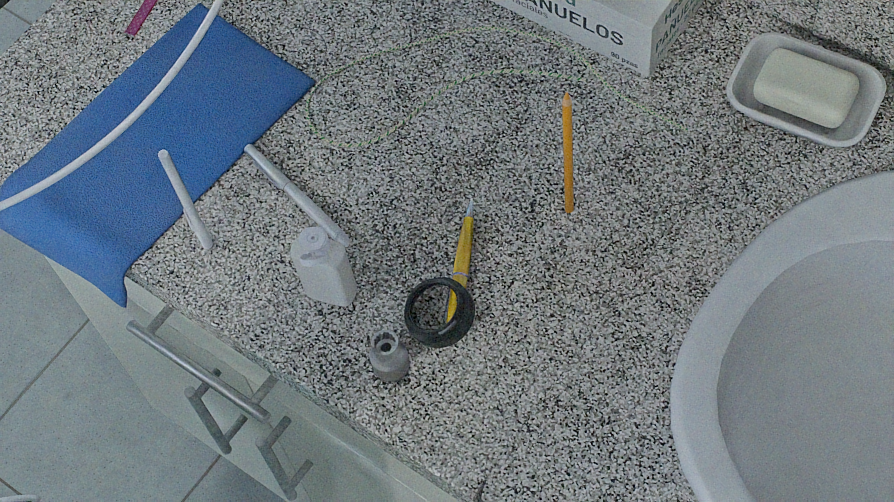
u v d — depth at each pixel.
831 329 1.265
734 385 1.207
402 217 1.232
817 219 1.178
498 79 1.290
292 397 1.342
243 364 1.363
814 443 1.242
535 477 1.114
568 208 1.213
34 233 1.270
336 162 1.263
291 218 1.241
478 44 1.309
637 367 1.149
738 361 1.194
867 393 1.258
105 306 1.578
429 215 1.230
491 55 1.303
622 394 1.140
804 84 1.217
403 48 1.314
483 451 1.127
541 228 1.215
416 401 1.152
